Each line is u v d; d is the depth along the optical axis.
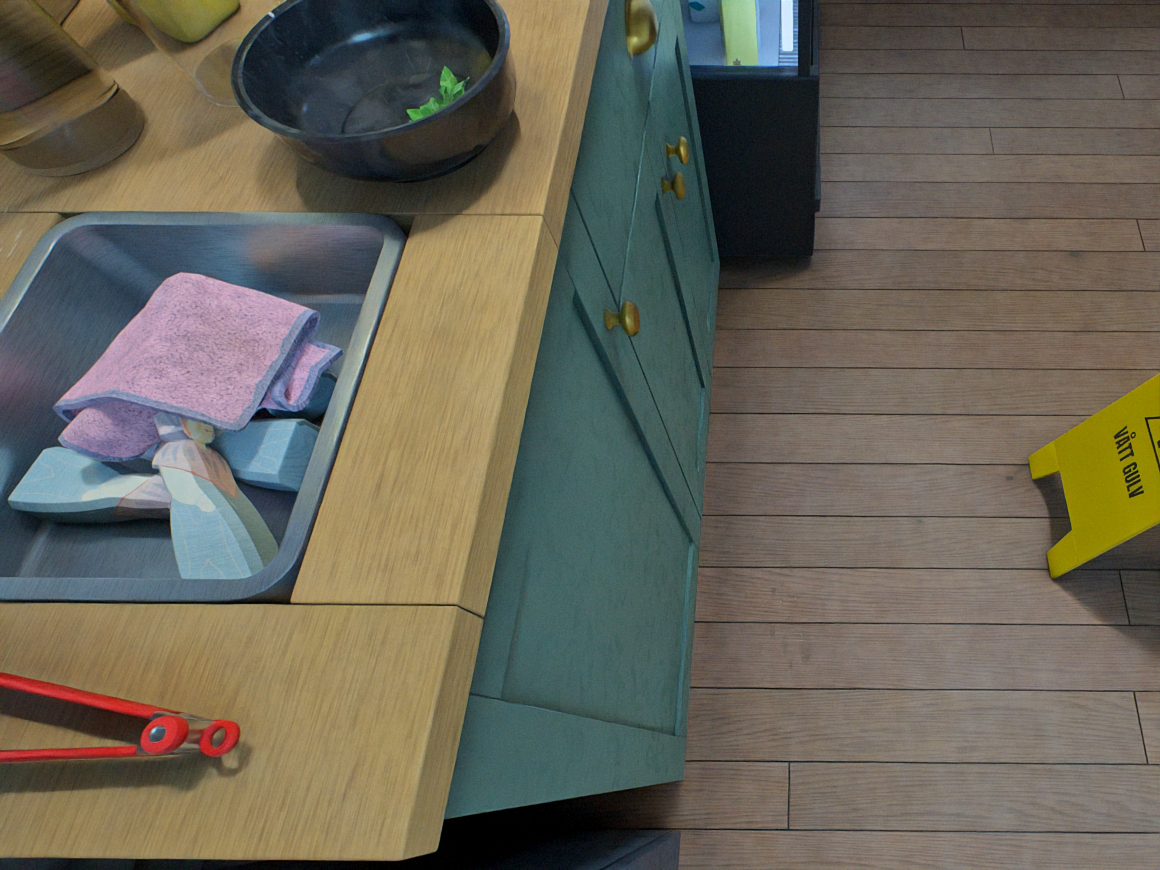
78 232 0.394
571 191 0.501
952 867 1.055
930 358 1.451
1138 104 1.787
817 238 1.593
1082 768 1.114
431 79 0.437
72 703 0.283
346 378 0.348
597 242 0.562
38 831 0.263
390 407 0.343
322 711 0.282
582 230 0.523
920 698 1.160
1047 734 1.136
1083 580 1.247
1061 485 1.327
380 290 0.371
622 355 0.644
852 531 1.287
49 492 0.363
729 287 1.532
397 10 0.422
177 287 0.362
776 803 1.092
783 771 1.112
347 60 0.426
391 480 0.326
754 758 1.121
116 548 0.380
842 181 1.671
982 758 1.121
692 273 1.060
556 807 1.090
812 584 1.244
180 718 0.255
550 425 0.477
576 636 0.536
